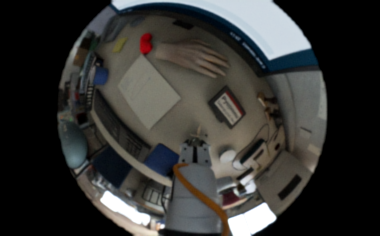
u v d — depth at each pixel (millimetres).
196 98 209
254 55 68
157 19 137
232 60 186
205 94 207
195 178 76
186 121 221
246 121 226
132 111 211
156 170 261
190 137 231
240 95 209
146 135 228
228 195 289
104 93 191
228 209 810
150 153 244
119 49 148
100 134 1055
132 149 218
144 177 1306
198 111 216
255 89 205
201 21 65
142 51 157
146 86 191
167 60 168
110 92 193
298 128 122
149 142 234
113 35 103
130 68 176
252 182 360
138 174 1289
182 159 130
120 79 186
